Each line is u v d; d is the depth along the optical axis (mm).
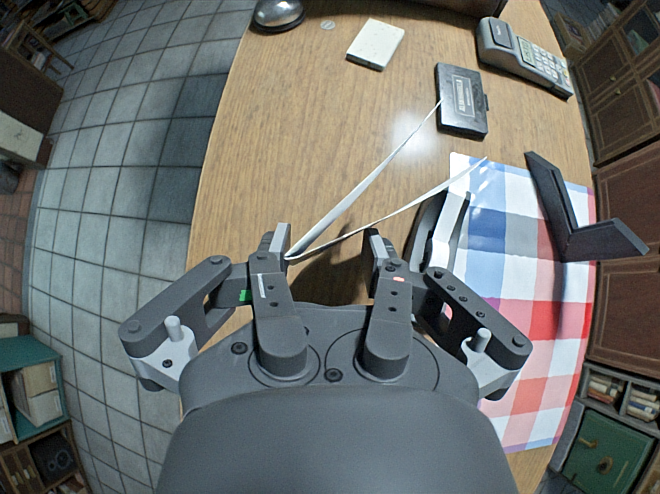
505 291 362
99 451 1224
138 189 1383
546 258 362
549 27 412
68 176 1414
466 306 103
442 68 380
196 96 1429
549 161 380
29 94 1128
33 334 1313
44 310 1329
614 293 1075
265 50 407
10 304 1339
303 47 406
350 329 91
